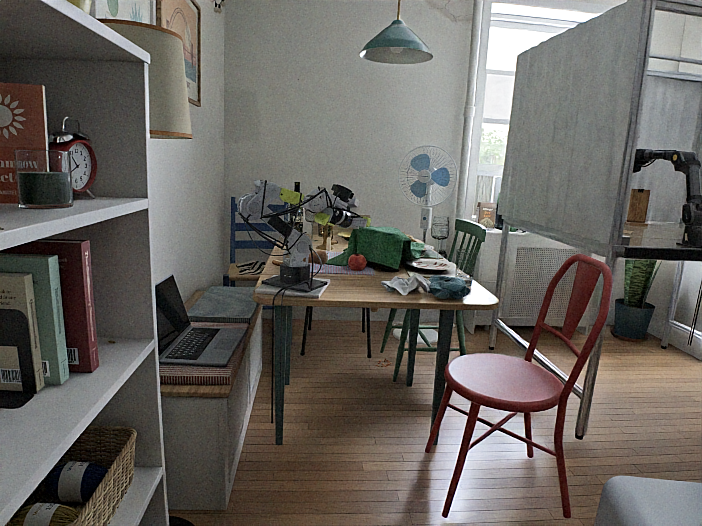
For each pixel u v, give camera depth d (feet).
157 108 3.254
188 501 4.970
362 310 10.513
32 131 2.466
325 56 10.141
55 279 2.486
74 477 3.015
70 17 1.981
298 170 10.639
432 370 8.873
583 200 6.654
